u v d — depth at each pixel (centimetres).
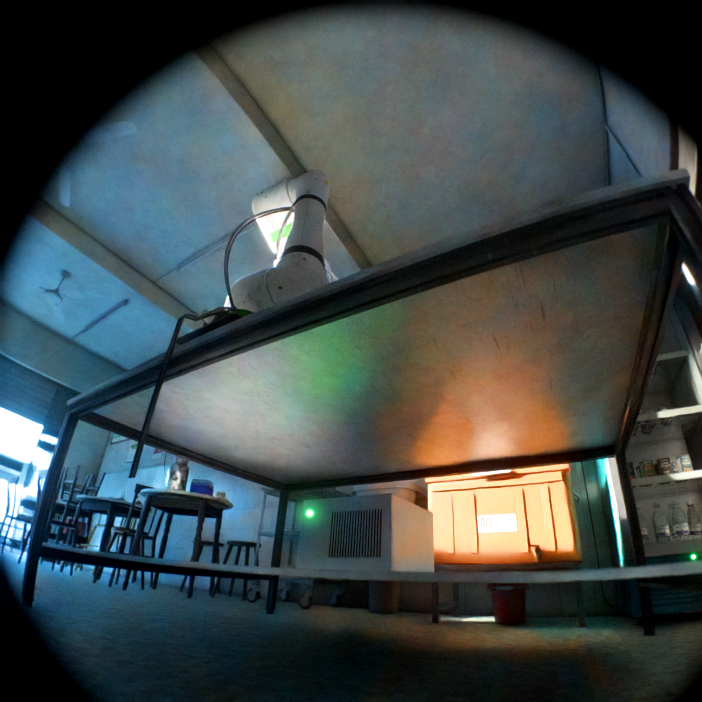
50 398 495.1
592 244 58.0
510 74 215.9
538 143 260.3
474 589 230.8
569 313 74.4
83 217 317.7
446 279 62.4
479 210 320.8
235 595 313.4
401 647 115.4
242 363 96.4
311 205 105.1
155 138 255.5
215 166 283.5
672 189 45.6
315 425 134.6
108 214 318.6
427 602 240.8
